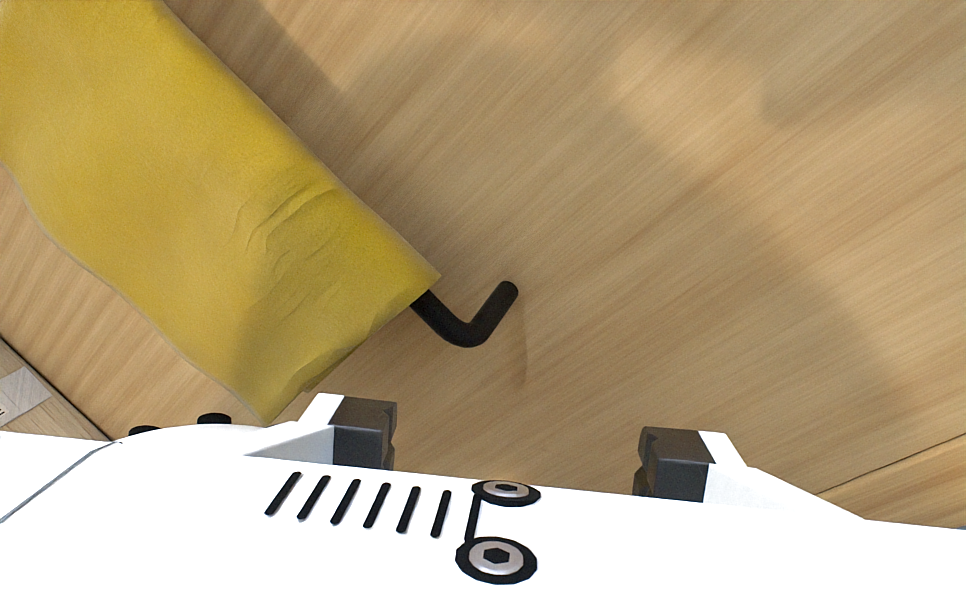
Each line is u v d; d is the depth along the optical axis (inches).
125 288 13.82
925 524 12.69
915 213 10.53
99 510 3.26
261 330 12.99
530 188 12.53
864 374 11.92
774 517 3.70
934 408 11.76
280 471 3.71
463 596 2.90
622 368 13.54
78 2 11.06
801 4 9.85
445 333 11.83
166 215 12.59
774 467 13.35
